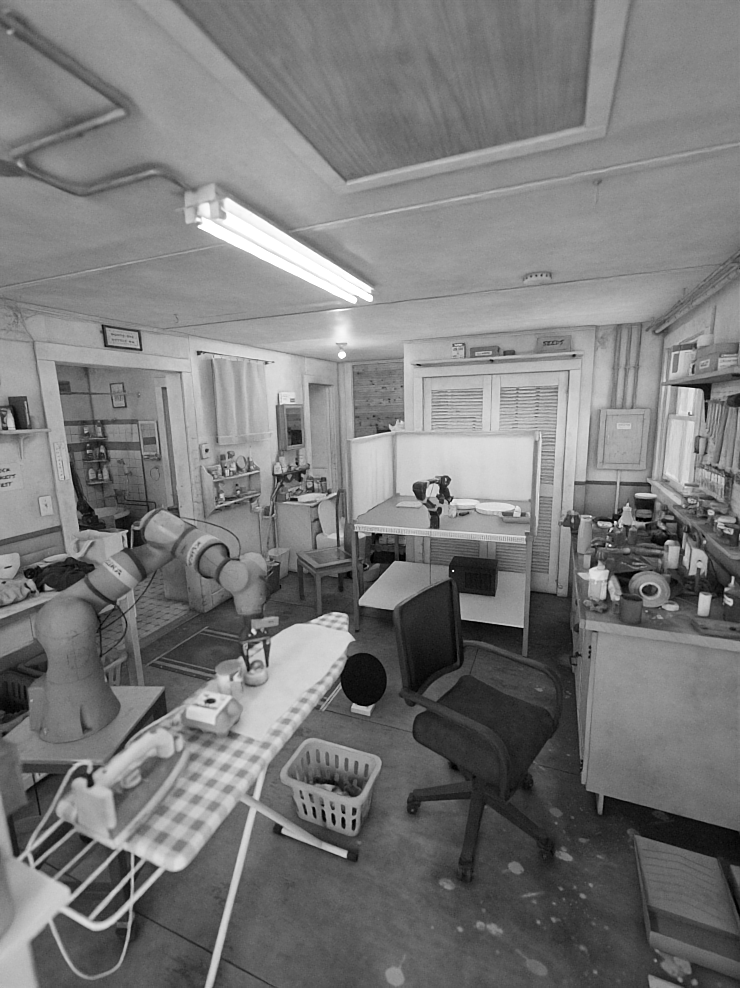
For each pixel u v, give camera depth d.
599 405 3.867
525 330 3.891
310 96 0.918
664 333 3.605
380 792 2.097
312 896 1.656
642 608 1.766
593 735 1.908
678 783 1.814
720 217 1.585
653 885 1.633
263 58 0.816
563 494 4.018
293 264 1.846
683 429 3.133
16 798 0.753
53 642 1.417
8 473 2.528
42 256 1.816
